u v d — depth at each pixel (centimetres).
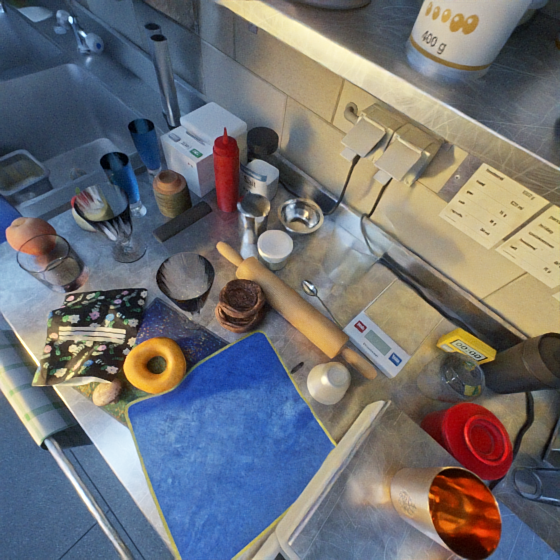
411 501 33.5
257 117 76.4
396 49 25.2
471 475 32.5
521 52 27.8
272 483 47.8
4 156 100.3
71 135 114.7
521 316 58.7
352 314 64.2
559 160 20.0
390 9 29.2
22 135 103.4
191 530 43.9
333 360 58.8
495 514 31.0
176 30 77.8
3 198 68.5
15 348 56.2
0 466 115.8
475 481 32.7
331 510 38.5
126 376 53.0
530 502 50.8
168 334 57.4
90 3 98.5
